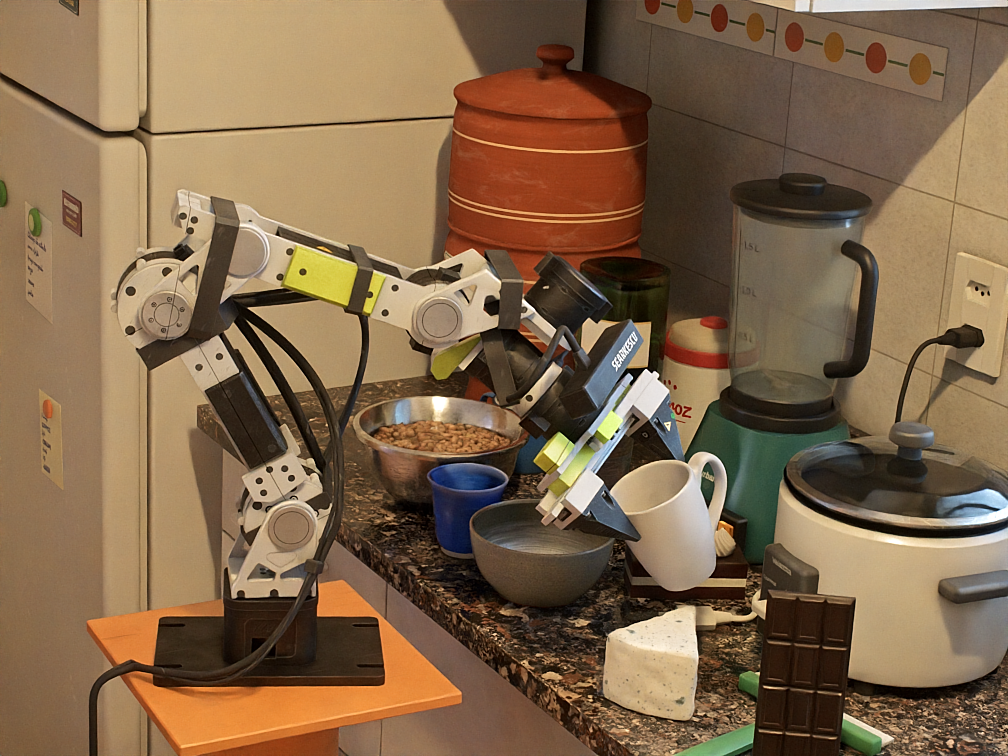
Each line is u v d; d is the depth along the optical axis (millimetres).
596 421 1812
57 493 2755
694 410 2403
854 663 1869
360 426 2245
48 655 2880
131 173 2470
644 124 2463
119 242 2489
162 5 2426
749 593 2091
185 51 2458
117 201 2471
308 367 1817
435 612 2048
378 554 2148
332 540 1815
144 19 2432
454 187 2483
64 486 2724
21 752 3062
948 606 1841
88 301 2549
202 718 1762
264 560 1813
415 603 2085
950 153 2209
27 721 3014
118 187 2466
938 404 2272
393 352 2741
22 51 2663
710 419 2188
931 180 2239
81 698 2768
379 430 2314
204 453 2638
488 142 2414
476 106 2415
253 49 2503
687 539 1828
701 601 2065
